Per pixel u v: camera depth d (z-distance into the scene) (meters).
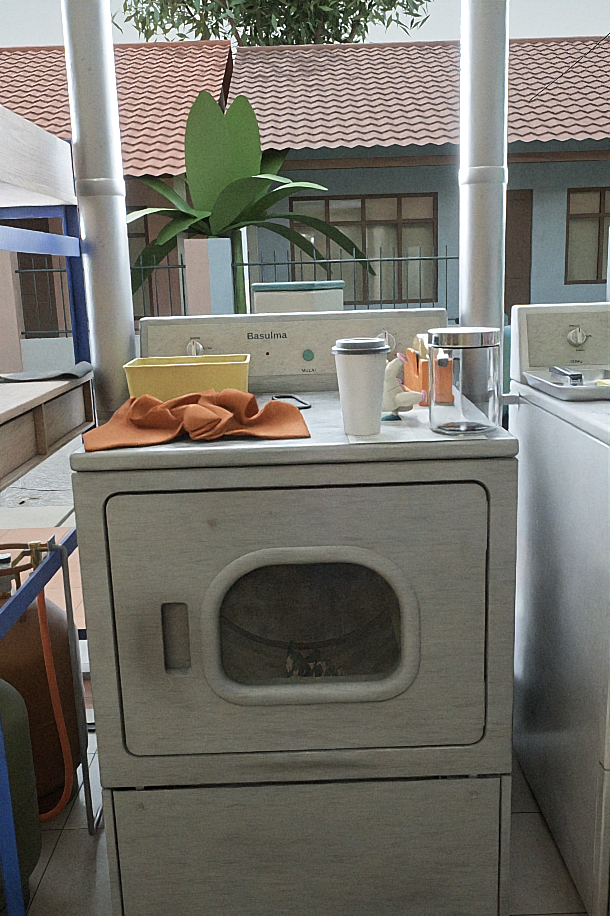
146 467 1.285
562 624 1.620
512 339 1.931
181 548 1.318
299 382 1.867
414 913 1.466
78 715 1.730
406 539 1.319
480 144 1.760
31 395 1.569
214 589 1.327
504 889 1.458
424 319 1.876
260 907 1.459
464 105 1.768
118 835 1.425
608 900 1.537
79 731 1.738
